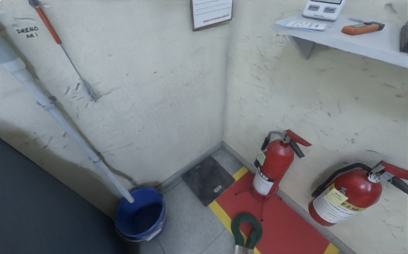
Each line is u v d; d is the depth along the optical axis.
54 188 0.635
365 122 0.601
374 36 0.382
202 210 1.159
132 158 0.912
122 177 0.942
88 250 0.606
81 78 0.548
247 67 0.889
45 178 0.617
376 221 0.747
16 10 0.404
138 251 1.006
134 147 0.878
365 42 0.359
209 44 0.826
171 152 1.106
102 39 0.542
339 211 0.681
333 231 0.980
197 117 1.081
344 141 0.688
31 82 0.460
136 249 1.013
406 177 0.495
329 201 0.684
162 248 1.015
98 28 0.521
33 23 0.432
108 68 0.599
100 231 0.798
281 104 0.837
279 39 0.693
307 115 0.758
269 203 1.184
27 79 0.448
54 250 0.450
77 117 0.622
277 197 1.211
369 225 0.783
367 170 0.574
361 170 0.618
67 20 0.469
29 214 0.442
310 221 1.084
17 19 0.413
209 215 1.137
